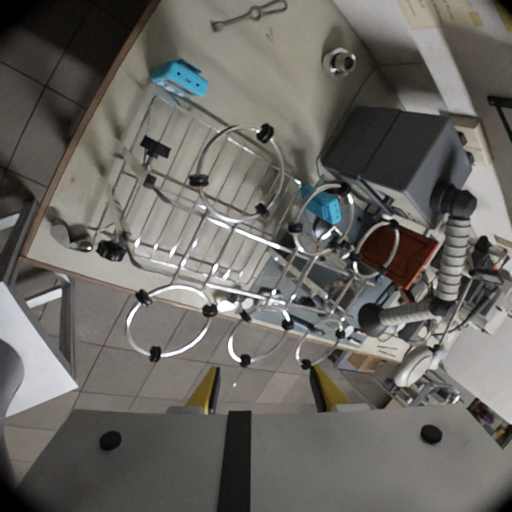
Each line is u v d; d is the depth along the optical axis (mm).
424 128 546
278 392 2537
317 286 583
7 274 628
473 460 70
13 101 922
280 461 74
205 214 284
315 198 675
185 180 554
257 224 716
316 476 69
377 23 558
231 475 68
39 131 1007
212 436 82
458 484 63
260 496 64
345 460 74
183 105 524
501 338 2199
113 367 1609
